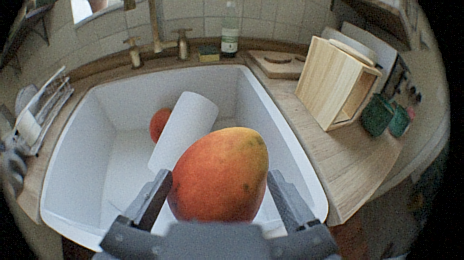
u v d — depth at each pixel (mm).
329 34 363
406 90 287
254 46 531
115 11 319
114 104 434
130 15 355
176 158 322
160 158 319
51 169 145
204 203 108
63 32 251
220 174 117
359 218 654
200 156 133
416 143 212
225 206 106
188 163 134
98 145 377
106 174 383
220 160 125
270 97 338
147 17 384
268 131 306
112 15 325
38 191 85
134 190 364
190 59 459
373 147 207
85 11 298
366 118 233
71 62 368
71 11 211
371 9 214
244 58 481
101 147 393
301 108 293
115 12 322
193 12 415
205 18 441
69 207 162
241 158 127
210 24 462
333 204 146
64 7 172
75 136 264
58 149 186
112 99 418
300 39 551
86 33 322
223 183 114
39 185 96
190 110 350
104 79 391
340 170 181
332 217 141
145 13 370
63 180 177
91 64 405
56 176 156
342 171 179
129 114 483
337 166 187
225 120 594
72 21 246
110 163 417
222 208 106
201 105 358
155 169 312
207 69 430
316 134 239
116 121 490
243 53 522
